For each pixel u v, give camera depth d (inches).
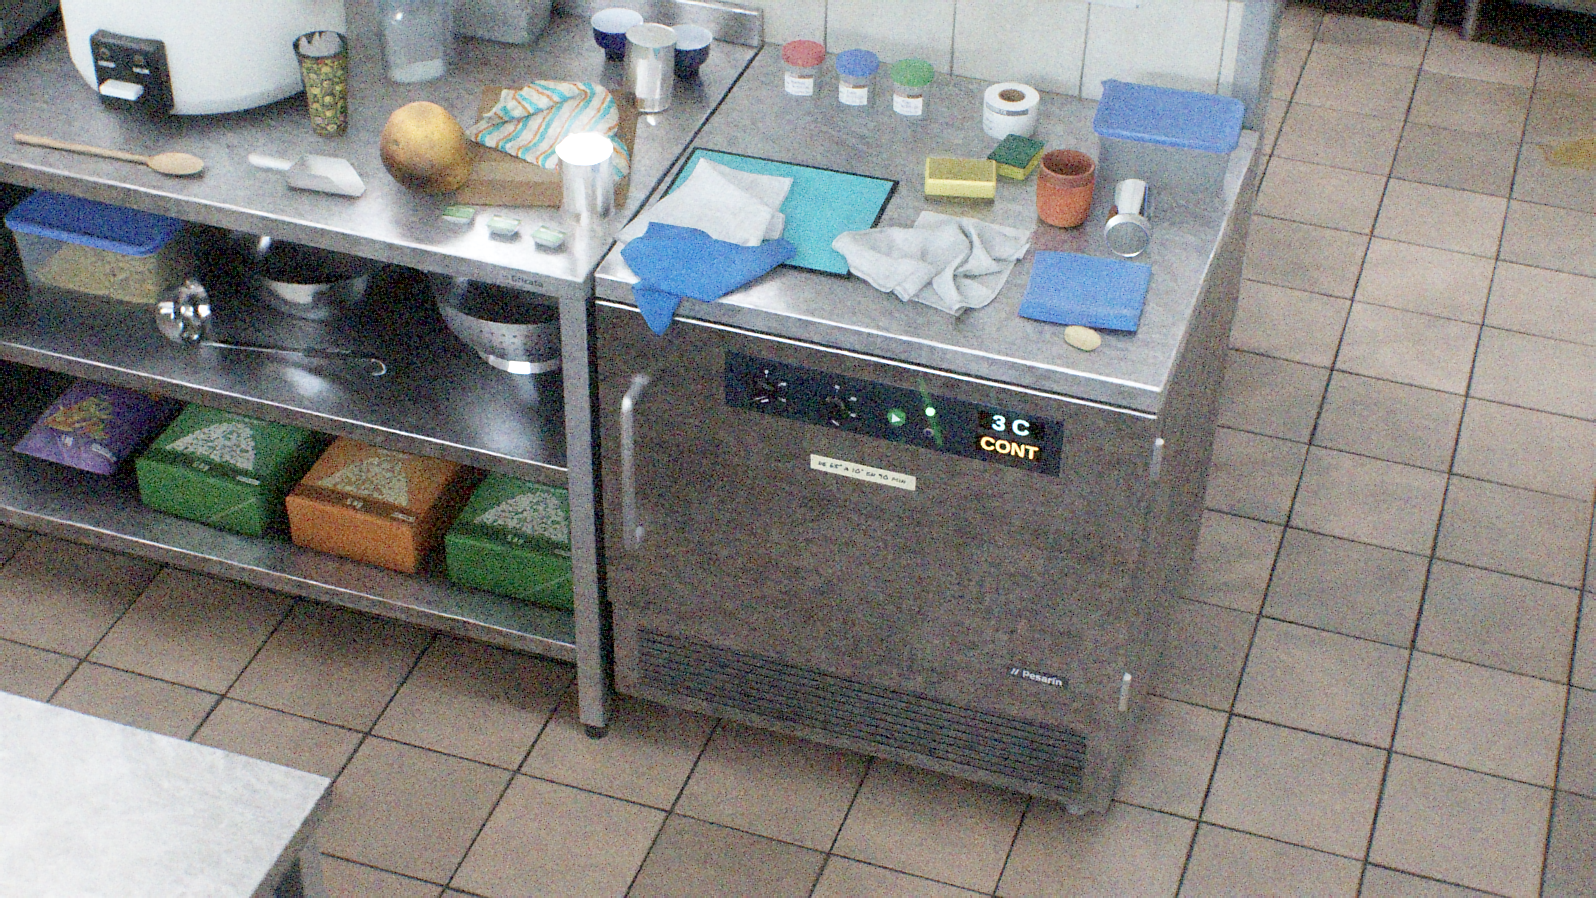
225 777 100.96
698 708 149.50
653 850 146.06
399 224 134.65
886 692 143.55
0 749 102.00
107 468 159.36
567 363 135.79
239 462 156.27
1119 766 144.98
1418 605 165.08
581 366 135.59
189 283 149.56
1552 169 210.69
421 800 148.99
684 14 151.74
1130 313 127.74
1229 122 137.98
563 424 144.08
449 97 145.85
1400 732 155.26
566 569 149.38
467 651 159.67
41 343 149.60
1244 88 143.54
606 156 132.44
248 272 148.30
